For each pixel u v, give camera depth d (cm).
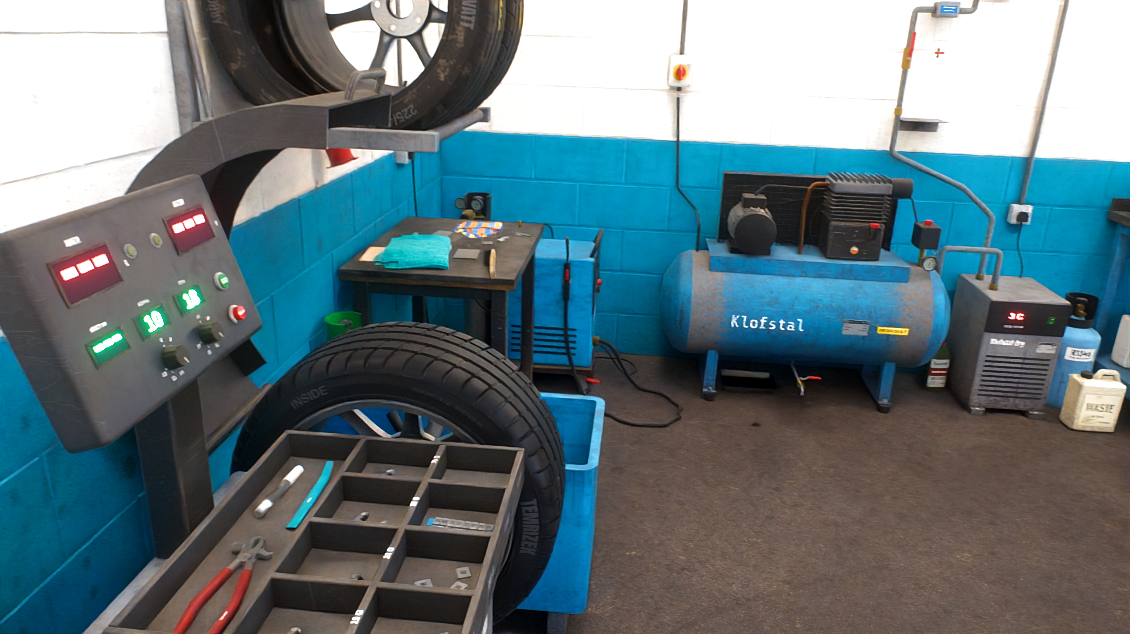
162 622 106.5
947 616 241.7
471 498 132.3
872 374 402.9
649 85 383.0
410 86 175.1
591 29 377.2
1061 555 272.7
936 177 377.0
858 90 375.1
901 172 385.3
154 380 105.9
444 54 171.3
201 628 105.7
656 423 350.3
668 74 380.6
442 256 270.6
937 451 338.9
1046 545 277.8
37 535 139.4
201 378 172.7
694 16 371.2
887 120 378.2
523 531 154.2
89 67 144.9
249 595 112.0
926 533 282.1
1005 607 246.5
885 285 356.9
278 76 177.6
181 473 117.1
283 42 192.4
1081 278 394.1
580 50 380.7
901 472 321.4
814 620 238.1
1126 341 378.5
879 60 370.0
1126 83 363.6
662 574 255.8
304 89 197.3
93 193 148.1
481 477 143.4
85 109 144.6
